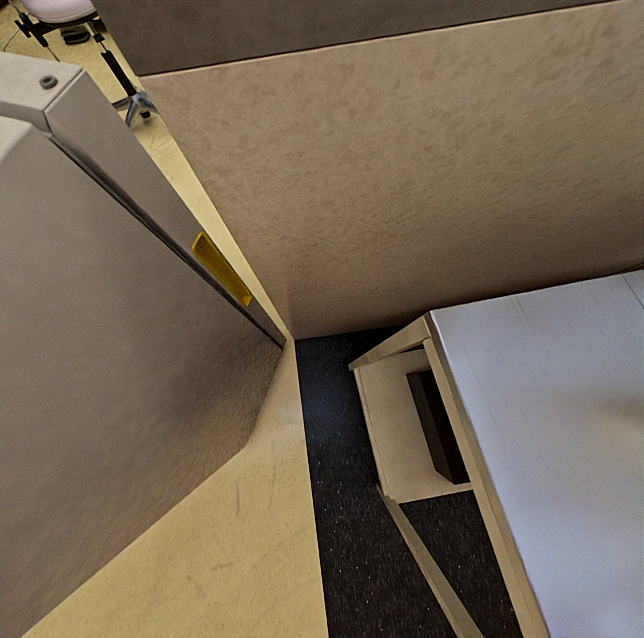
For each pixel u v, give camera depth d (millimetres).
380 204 258
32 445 166
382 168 213
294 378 905
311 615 697
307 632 686
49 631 721
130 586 742
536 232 364
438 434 599
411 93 159
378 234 313
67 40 1683
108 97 1492
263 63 134
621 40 146
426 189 246
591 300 221
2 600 180
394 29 128
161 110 149
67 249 149
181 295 264
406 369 748
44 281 143
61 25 920
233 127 164
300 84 146
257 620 701
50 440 176
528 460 186
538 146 213
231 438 630
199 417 405
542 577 165
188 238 247
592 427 190
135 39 119
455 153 208
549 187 268
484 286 594
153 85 137
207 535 771
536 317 219
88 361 185
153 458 312
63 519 209
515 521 175
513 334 216
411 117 174
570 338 212
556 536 171
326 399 875
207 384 395
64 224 144
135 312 213
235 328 432
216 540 765
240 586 727
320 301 538
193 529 778
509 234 359
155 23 115
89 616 726
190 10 113
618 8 132
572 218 339
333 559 733
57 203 137
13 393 146
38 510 185
